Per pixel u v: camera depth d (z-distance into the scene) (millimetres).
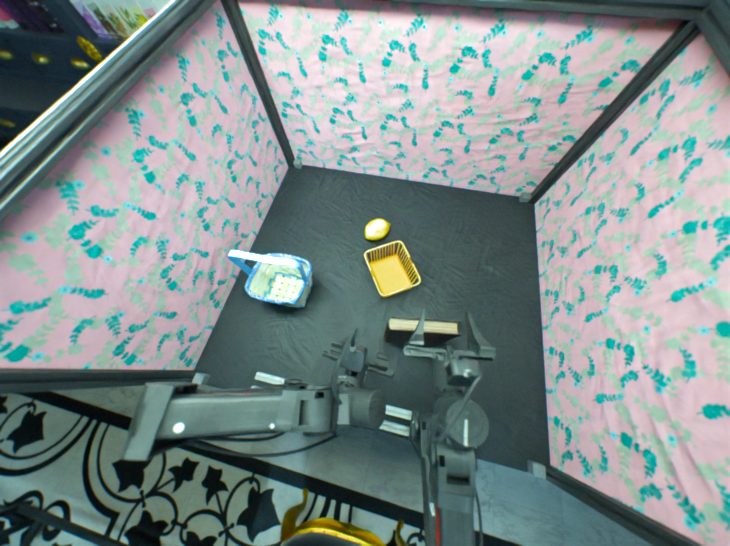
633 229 518
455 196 961
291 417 369
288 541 871
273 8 593
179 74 520
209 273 717
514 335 743
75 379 424
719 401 342
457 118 733
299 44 650
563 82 598
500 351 725
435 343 677
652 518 389
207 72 584
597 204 629
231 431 342
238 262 675
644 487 409
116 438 1352
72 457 1322
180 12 471
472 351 458
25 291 361
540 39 539
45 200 363
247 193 816
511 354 721
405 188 985
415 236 893
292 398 379
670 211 453
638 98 569
